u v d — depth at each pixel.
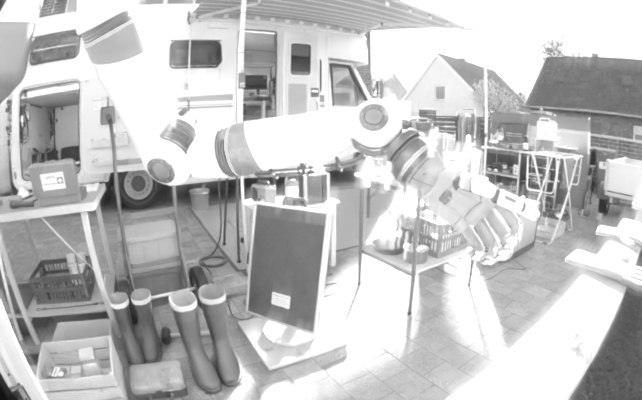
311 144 0.429
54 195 1.163
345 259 2.725
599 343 0.299
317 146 0.429
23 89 2.805
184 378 1.219
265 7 3.718
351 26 4.964
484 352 1.429
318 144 0.427
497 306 1.856
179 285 1.946
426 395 1.189
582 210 3.714
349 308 1.961
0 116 4.619
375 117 0.407
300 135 0.429
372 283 2.291
